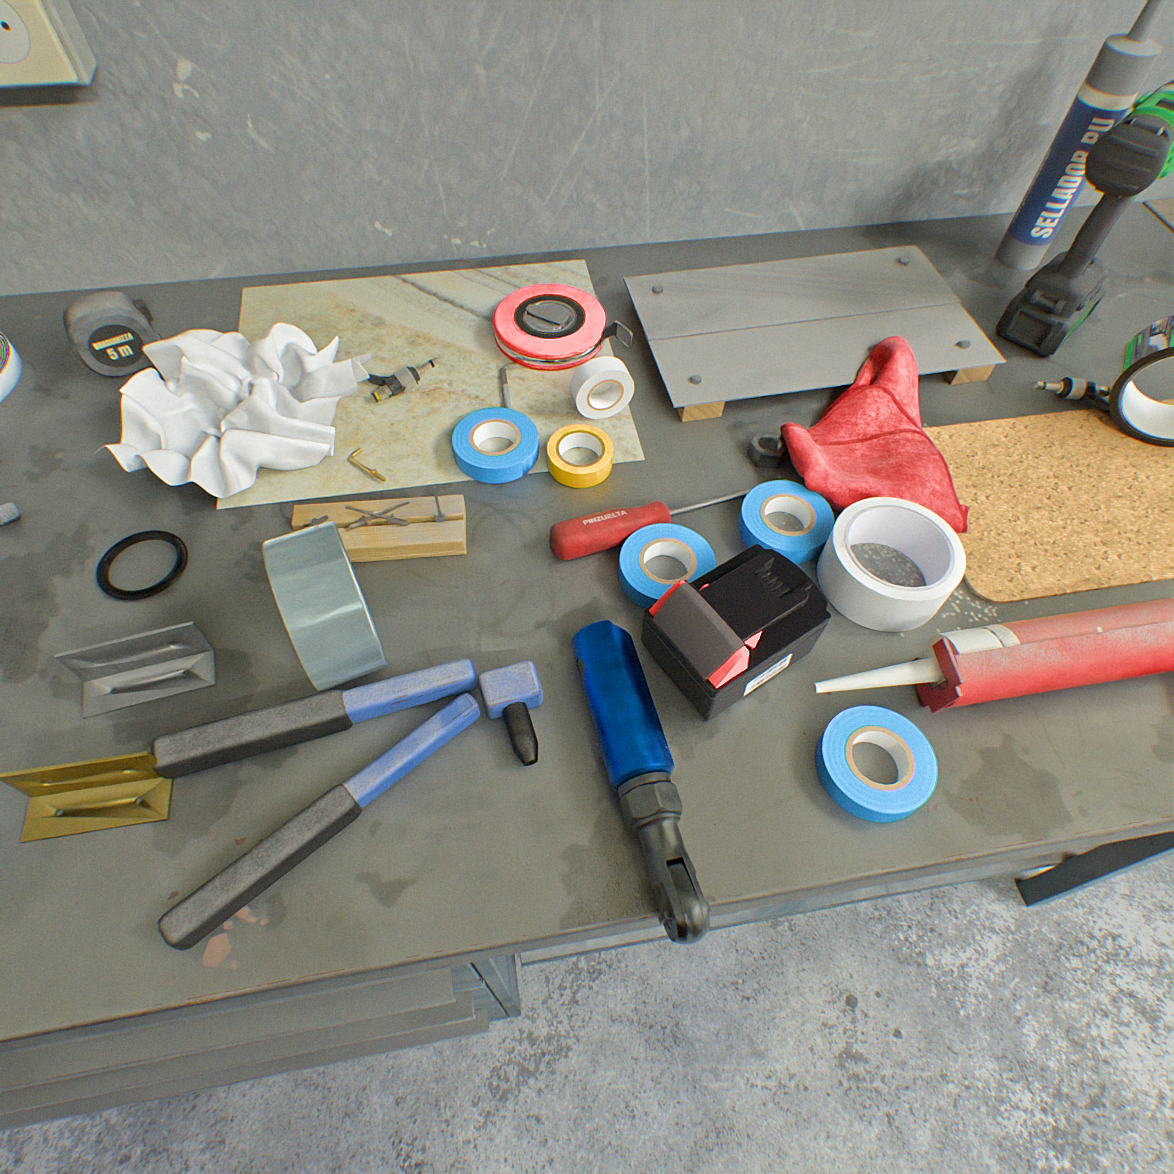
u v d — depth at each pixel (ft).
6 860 1.570
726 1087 3.843
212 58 2.190
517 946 1.527
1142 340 2.194
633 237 2.882
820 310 2.539
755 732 1.763
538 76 2.373
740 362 2.394
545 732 1.752
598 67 2.382
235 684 1.806
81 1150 3.653
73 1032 1.444
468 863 1.584
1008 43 2.541
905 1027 4.009
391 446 2.250
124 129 2.298
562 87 2.411
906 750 1.678
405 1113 3.757
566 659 1.862
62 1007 1.424
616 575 2.008
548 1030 3.968
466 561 2.024
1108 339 2.608
